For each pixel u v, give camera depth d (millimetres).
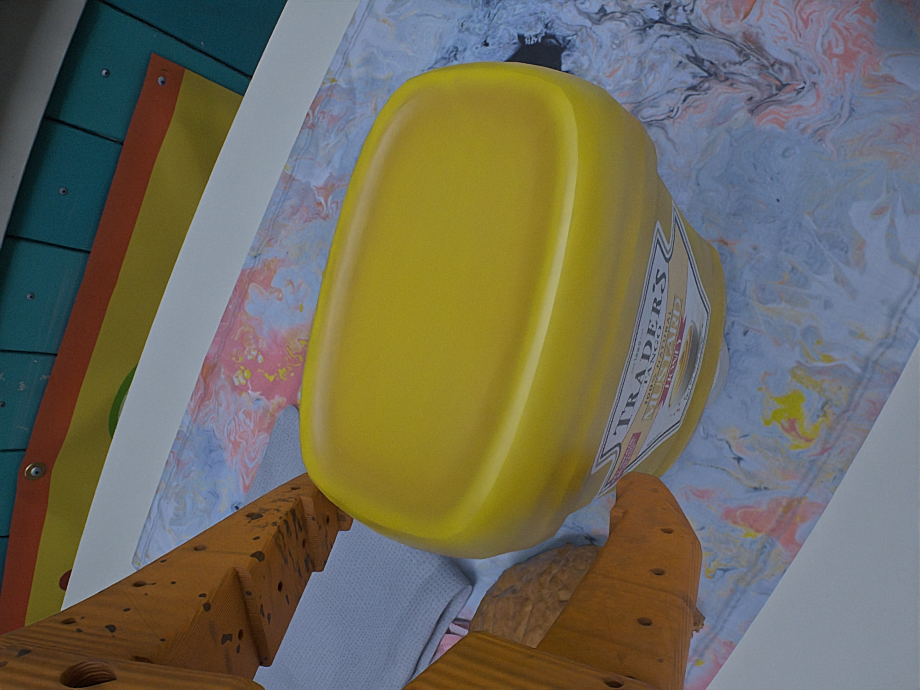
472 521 77
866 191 182
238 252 320
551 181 76
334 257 92
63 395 557
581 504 110
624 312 84
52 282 512
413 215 86
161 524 333
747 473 193
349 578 260
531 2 246
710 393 179
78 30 441
